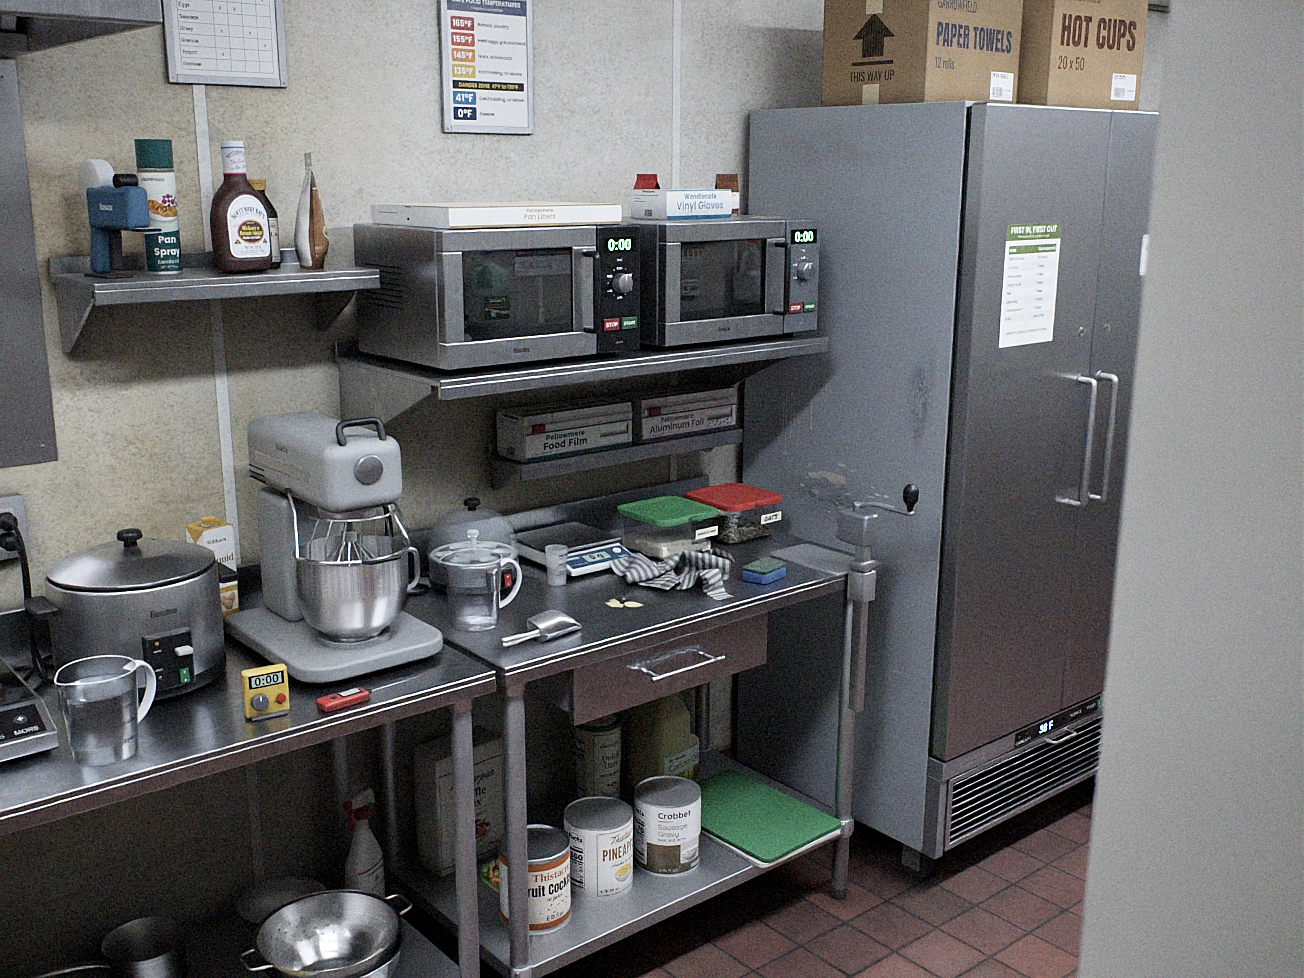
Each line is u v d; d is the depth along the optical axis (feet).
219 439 8.783
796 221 9.910
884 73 10.162
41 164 7.760
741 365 11.060
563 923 9.246
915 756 10.792
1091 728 13.106
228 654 8.246
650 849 9.895
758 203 11.212
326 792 9.840
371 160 9.107
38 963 8.666
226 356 8.706
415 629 8.275
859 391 10.654
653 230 9.217
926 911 10.758
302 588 7.797
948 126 9.595
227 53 8.311
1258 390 1.442
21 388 7.915
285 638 8.109
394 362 8.869
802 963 10.049
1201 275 1.469
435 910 9.497
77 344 8.084
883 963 10.052
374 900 8.764
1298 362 1.406
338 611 7.752
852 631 10.059
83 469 8.249
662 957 10.119
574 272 8.673
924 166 9.815
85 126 7.876
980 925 10.562
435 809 9.747
